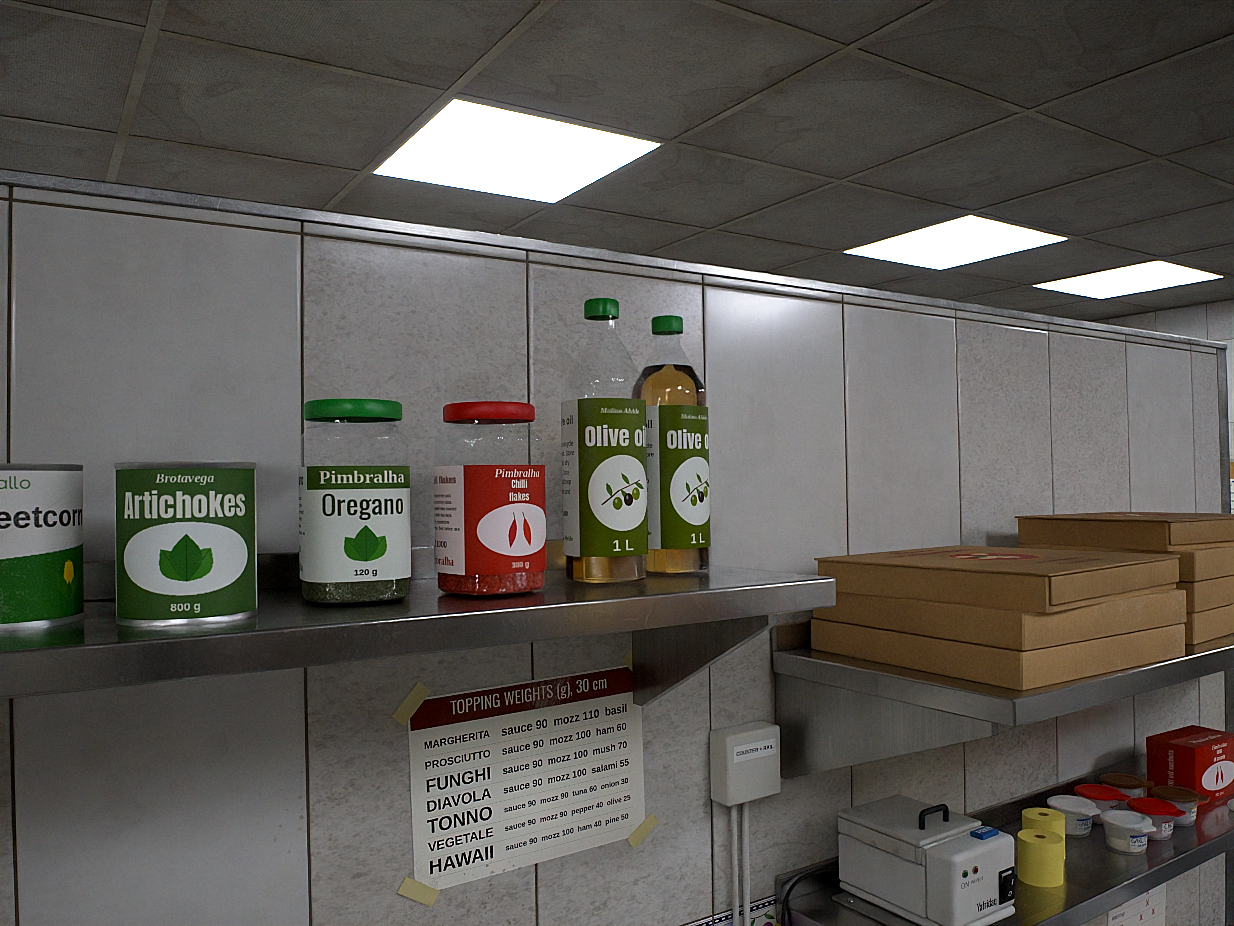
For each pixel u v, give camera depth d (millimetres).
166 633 629
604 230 3174
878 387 1388
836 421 1339
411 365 1000
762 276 1265
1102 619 1059
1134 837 1362
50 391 818
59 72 1873
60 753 814
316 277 948
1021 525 1462
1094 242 3383
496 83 1992
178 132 2217
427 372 1010
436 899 998
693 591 845
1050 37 1799
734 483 1234
